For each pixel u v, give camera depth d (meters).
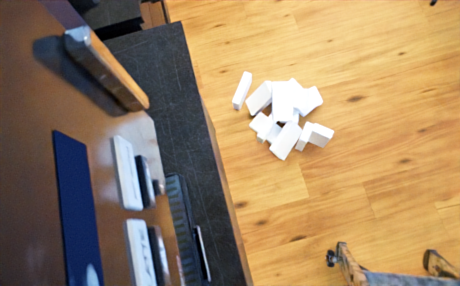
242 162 1.634
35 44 0.177
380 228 1.502
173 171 0.711
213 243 0.664
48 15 0.202
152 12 1.163
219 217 0.677
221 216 0.678
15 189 0.132
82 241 0.170
